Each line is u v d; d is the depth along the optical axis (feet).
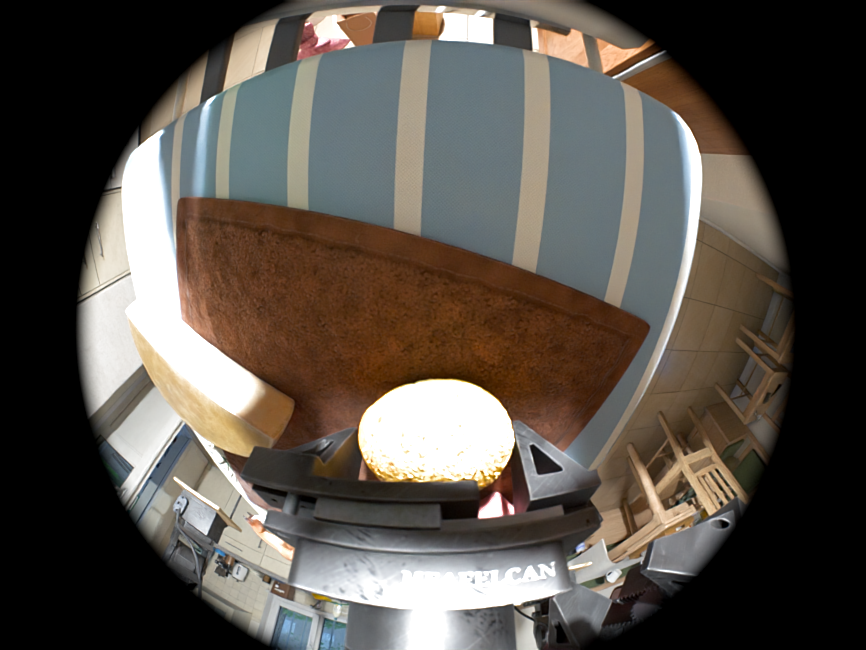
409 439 0.327
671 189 0.256
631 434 4.626
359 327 0.372
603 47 0.751
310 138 0.266
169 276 0.357
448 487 0.245
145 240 0.317
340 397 0.436
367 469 0.535
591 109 0.226
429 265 0.328
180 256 0.325
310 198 0.304
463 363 0.390
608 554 3.885
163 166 0.249
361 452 0.395
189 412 0.375
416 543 0.192
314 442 0.364
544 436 0.460
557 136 0.253
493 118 0.251
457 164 0.282
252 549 4.527
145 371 4.343
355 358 0.397
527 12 0.165
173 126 0.214
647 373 0.405
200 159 0.259
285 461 0.272
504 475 0.523
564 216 0.301
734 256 2.639
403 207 0.309
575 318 0.349
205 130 0.235
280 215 0.301
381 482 0.253
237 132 0.248
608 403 0.438
